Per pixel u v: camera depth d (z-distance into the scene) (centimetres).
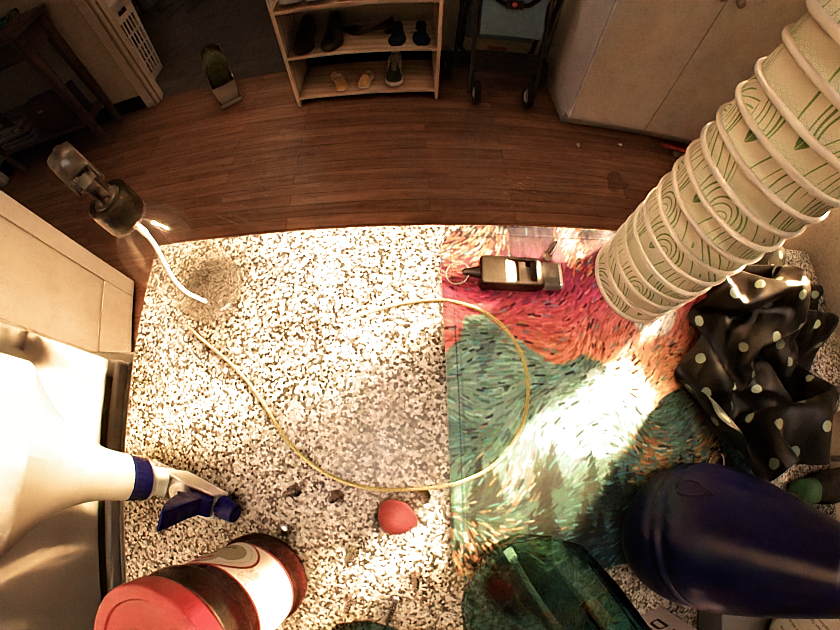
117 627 9.4
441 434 24.5
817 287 23.3
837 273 25.9
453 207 137.6
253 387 25.2
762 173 11.0
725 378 22.2
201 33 193.8
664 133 144.9
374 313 27.1
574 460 23.4
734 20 81.2
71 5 96.9
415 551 21.9
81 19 104.6
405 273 28.1
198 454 23.8
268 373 25.7
